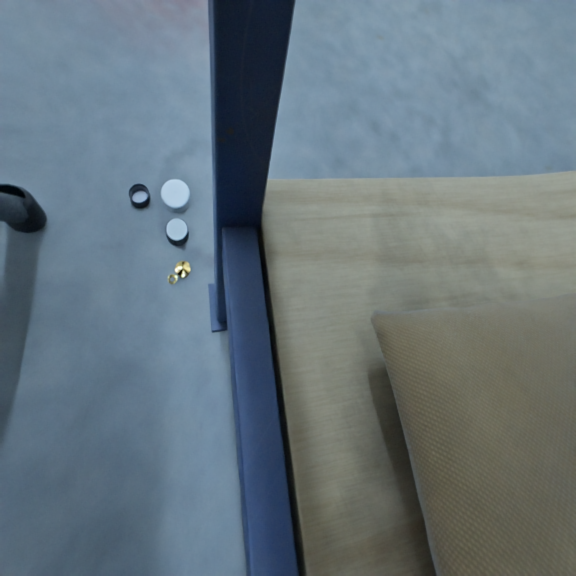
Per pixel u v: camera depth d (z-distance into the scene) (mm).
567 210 387
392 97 696
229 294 260
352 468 237
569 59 866
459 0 878
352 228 310
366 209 322
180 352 422
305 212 304
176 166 515
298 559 229
